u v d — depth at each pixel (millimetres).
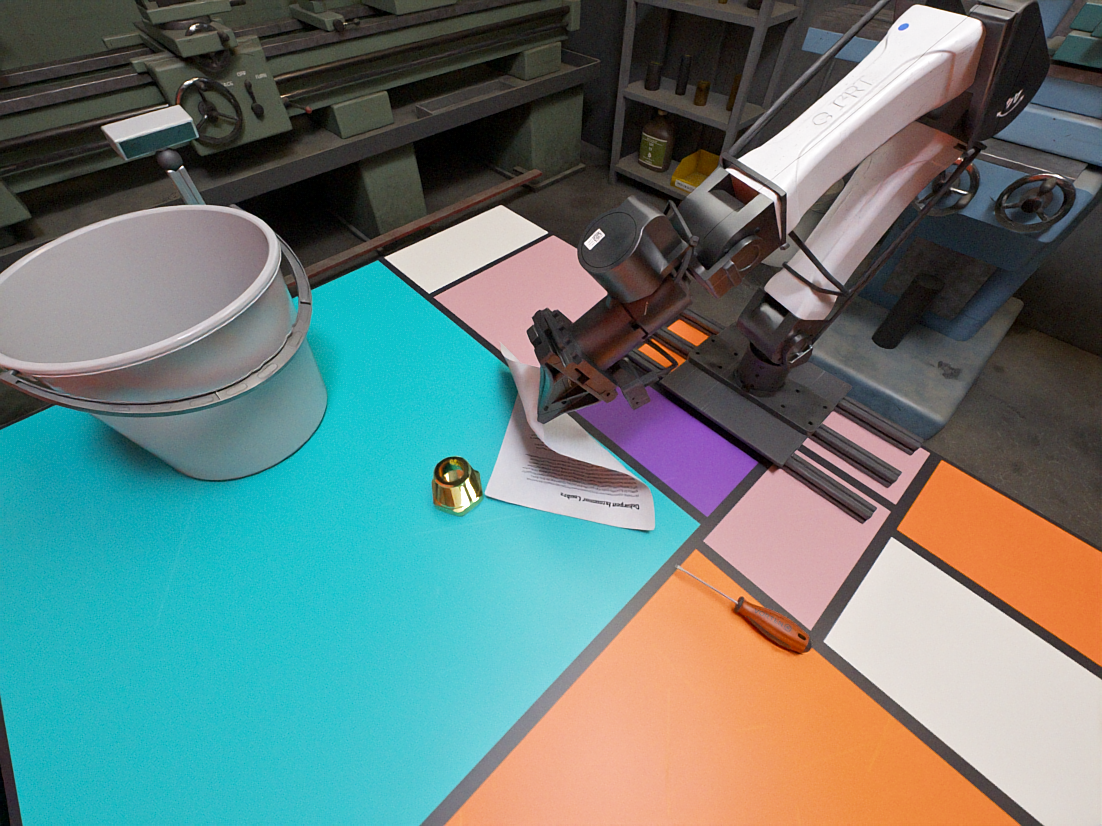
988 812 404
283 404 574
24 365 402
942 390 1625
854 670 472
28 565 542
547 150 2684
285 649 486
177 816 404
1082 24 972
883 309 1896
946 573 533
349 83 1891
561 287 865
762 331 566
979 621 501
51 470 622
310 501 592
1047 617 503
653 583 527
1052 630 495
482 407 687
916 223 478
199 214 573
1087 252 1772
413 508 586
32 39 1629
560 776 420
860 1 1854
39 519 578
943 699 456
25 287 500
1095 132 1025
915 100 369
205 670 474
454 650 485
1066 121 1047
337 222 2572
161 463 628
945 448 1630
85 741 438
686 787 415
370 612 509
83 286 552
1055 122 1059
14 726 445
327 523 574
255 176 1700
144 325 619
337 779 420
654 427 663
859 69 374
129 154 558
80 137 1498
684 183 2502
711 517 577
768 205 371
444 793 413
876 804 408
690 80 2489
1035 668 473
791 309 536
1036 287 1930
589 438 595
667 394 701
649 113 2700
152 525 573
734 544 555
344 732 441
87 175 1825
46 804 409
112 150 1565
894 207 466
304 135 2054
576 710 452
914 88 360
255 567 540
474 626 499
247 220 556
